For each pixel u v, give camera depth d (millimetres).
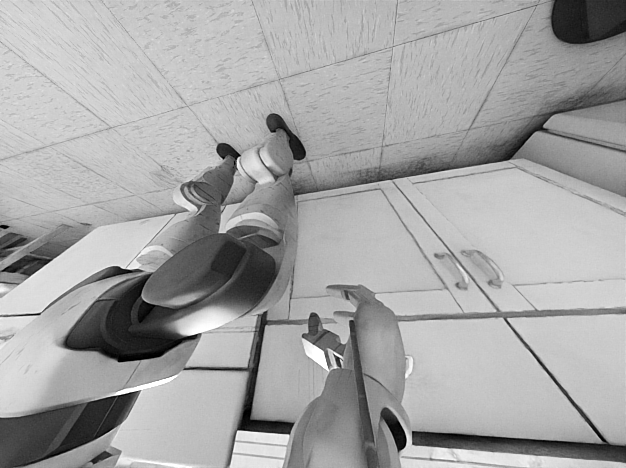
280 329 348
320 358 159
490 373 245
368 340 136
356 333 145
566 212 413
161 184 779
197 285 115
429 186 596
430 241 425
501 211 455
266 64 431
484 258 330
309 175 756
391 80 466
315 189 836
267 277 159
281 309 378
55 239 1213
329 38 394
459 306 313
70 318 122
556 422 205
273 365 306
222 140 603
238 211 239
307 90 481
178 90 473
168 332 135
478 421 217
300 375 288
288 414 257
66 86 458
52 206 894
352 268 423
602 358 233
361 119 554
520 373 239
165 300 112
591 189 438
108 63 421
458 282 340
